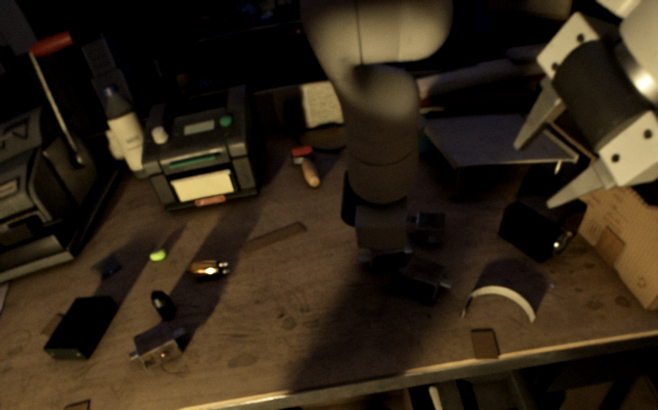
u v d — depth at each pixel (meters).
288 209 0.631
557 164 0.559
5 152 0.555
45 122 0.565
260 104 0.756
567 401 1.026
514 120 0.633
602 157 0.207
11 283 0.618
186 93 2.860
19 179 0.537
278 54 4.844
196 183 0.608
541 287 0.480
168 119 0.608
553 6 0.595
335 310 0.486
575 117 0.198
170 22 2.605
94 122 3.492
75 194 0.666
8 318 0.559
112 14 3.131
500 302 0.470
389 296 0.491
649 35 0.138
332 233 0.579
